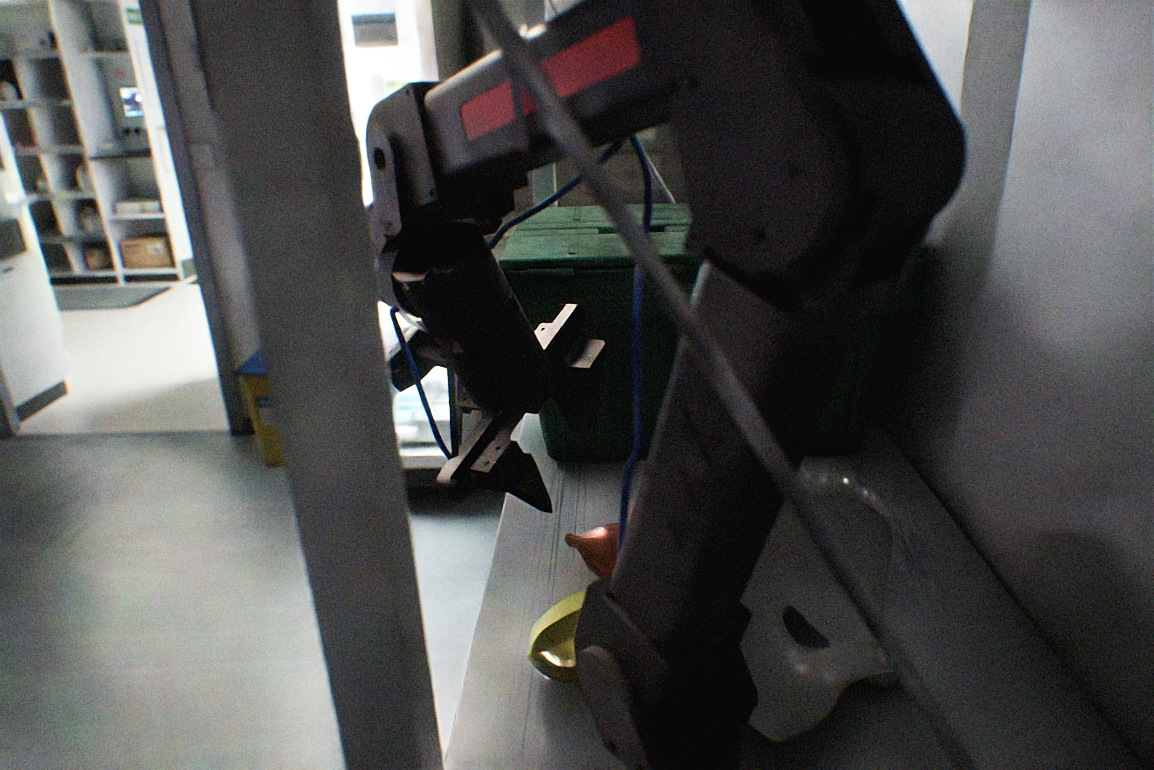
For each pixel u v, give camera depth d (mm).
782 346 272
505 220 2762
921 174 251
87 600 2311
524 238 820
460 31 2582
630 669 385
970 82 665
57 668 2043
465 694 532
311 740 1792
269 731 1821
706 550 330
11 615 2257
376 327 271
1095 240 498
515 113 343
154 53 2807
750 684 425
